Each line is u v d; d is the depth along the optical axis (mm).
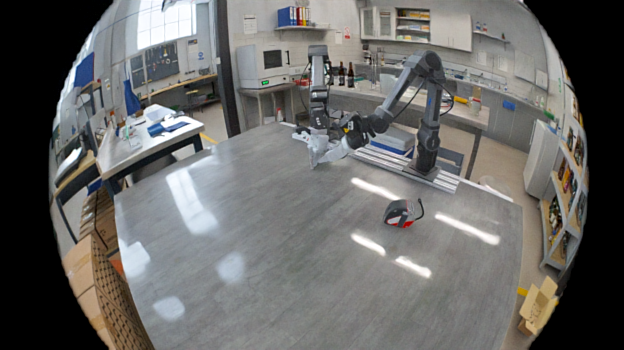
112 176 834
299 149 1044
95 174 1070
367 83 2056
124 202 722
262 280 473
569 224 719
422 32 3592
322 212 671
